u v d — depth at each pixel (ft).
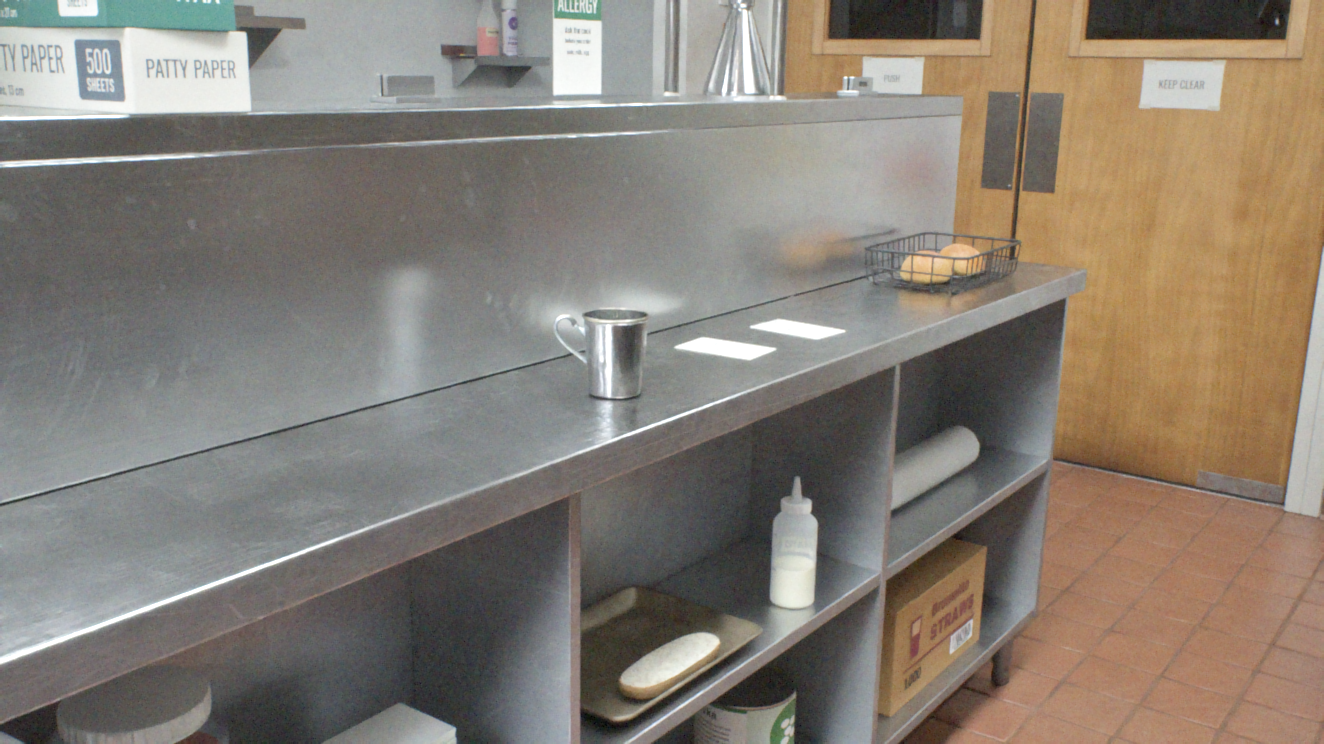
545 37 17.606
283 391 4.280
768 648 5.640
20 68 3.962
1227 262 12.428
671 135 5.837
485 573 4.615
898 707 7.284
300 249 4.242
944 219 8.496
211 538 3.326
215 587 3.049
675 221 5.974
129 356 3.799
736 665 5.465
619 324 4.666
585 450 4.153
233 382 4.112
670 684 5.172
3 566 3.125
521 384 4.965
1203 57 12.184
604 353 4.708
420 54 15.813
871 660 6.651
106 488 3.695
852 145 7.276
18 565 3.132
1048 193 13.368
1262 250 12.217
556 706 4.518
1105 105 12.846
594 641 5.658
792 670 6.980
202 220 3.924
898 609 7.105
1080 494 12.810
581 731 4.904
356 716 4.771
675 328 6.070
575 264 5.425
